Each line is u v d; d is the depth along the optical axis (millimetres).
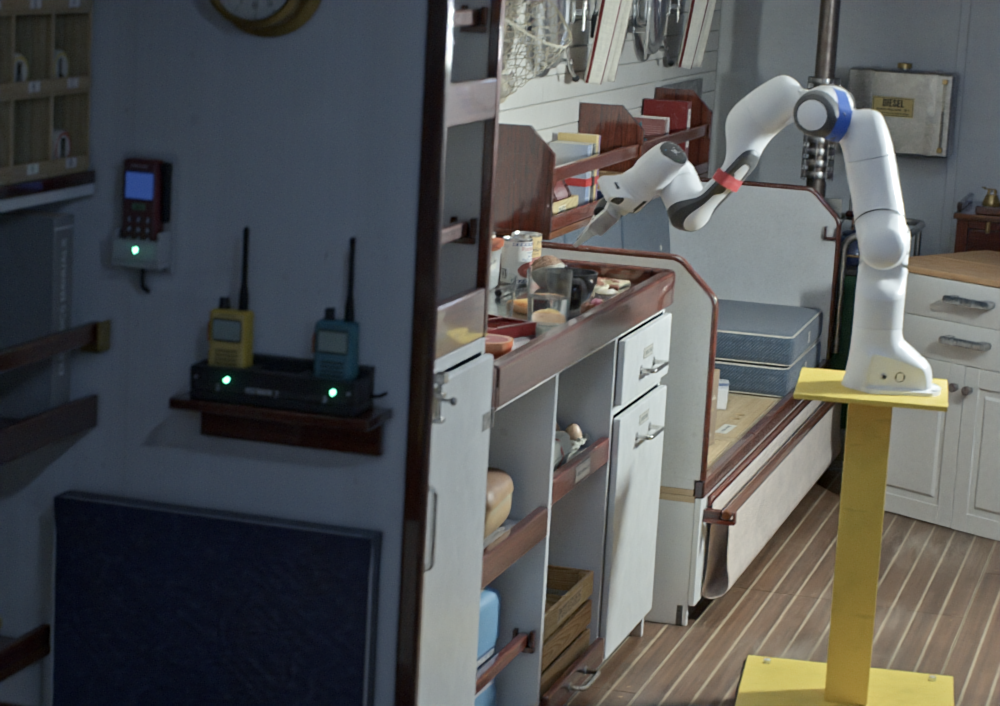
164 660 3428
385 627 3373
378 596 3359
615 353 5329
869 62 8591
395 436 3322
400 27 3223
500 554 4575
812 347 7653
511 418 4892
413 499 3322
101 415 3453
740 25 8708
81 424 3403
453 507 4146
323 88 3270
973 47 8474
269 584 3360
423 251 3259
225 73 3310
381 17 3229
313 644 3355
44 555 3519
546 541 4914
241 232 3341
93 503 3421
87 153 3364
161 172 3333
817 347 7737
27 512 3516
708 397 5918
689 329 5905
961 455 7161
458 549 4202
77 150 3366
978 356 7088
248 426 3369
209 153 3336
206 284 3370
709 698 5466
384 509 3345
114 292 3415
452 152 4237
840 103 5212
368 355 3314
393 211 3269
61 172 3296
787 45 8669
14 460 3508
